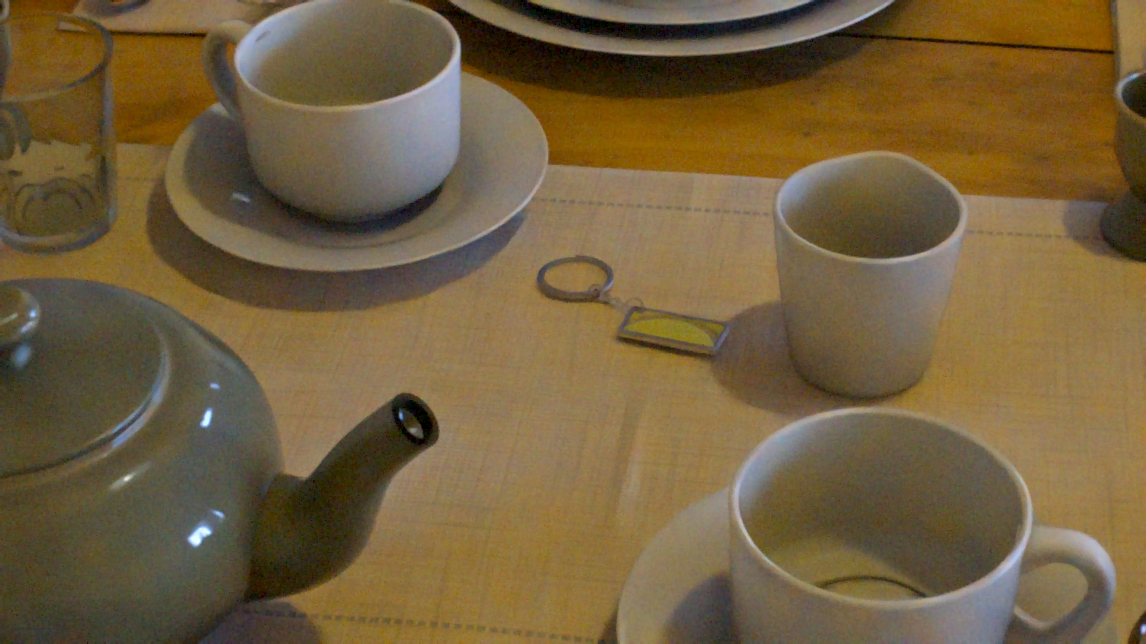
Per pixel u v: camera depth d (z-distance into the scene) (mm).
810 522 721
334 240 896
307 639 725
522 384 832
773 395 825
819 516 721
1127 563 748
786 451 698
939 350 845
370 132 860
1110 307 865
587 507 776
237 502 675
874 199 833
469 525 769
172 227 919
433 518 773
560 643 722
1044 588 716
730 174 946
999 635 664
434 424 671
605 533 765
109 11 1063
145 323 698
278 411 821
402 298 876
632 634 697
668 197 930
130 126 985
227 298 878
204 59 924
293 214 913
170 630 662
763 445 688
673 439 805
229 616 734
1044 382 828
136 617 652
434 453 801
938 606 631
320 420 816
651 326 852
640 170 947
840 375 813
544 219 919
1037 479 784
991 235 905
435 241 877
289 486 694
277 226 904
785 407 819
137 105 1000
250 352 850
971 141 965
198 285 886
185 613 664
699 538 736
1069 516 768
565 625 729
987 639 657
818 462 708
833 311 792
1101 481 782
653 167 951
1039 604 712
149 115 993
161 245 909
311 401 825
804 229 831
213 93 1007
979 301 870
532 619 732
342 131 858
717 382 831
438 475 791
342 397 827
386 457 662
